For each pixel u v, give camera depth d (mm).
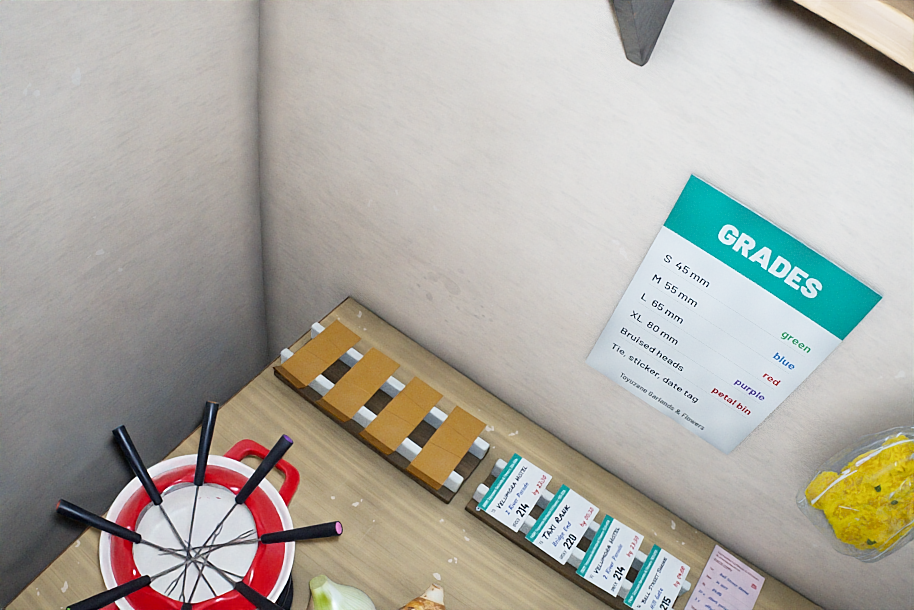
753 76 482
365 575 712
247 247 1005
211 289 978
